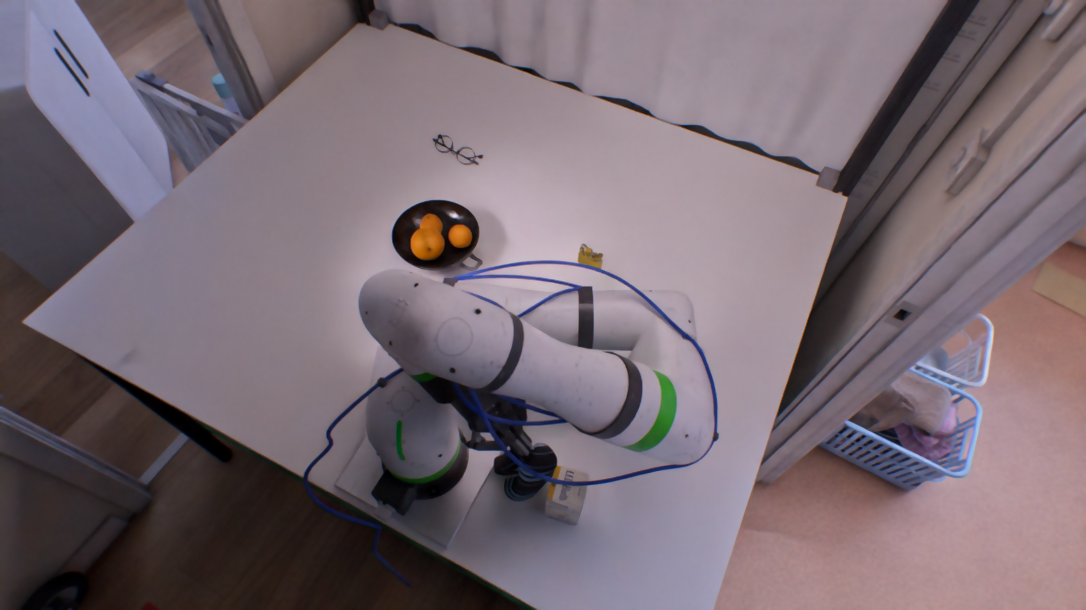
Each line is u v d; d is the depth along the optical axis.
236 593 1.807
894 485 2.024
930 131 1.391
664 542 1.065
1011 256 0.964
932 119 1.383
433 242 1.286
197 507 1.930
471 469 1.109
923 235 1.206
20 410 2.081
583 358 0.802
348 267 1.348
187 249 1.362
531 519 1.079
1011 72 1.158
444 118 1.601
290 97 1.626
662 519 1.085
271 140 1.542
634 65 1.562
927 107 1.372
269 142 1.538
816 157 1.512
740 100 1.487
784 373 1.241
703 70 1.474
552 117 1.613
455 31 1.716
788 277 1.365
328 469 1.116
